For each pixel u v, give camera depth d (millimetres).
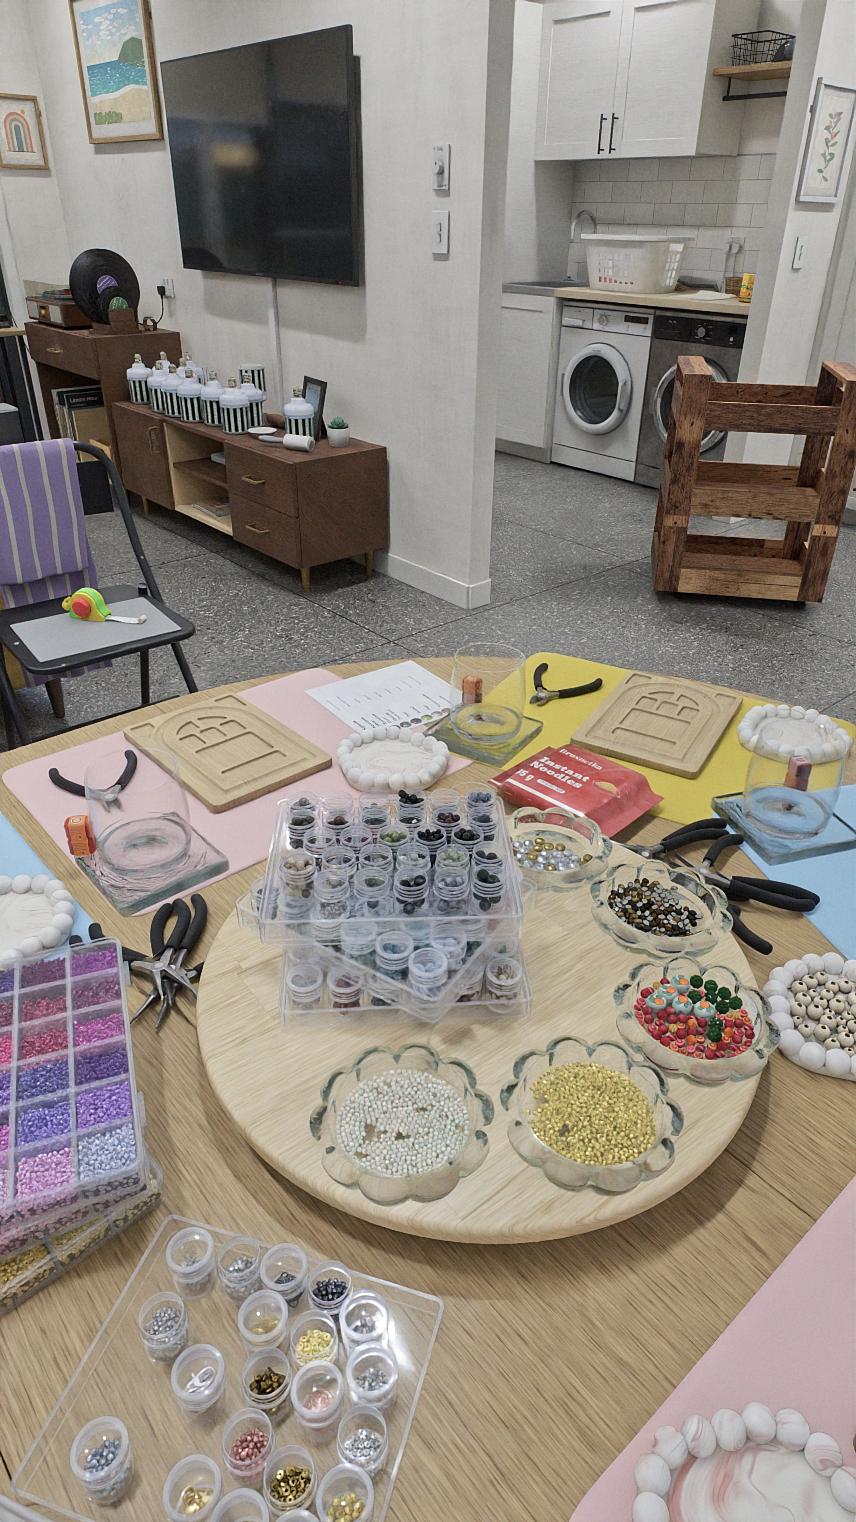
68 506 2105
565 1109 536
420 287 2975
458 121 2641
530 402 5161
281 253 3363
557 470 5138
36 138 4504
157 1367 455
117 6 3715
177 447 3830
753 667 2932
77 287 3913
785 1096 600
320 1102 548
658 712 1036
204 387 3577
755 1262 504
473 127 2608
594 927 686
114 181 4218
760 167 4399
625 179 4944
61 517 2103
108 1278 492
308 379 3409
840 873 803
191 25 3415
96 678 2796
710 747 970
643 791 880
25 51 4346
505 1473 418
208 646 3012
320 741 989
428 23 2606
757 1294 488
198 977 682
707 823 850
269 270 3452
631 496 4687
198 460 3885
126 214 4235
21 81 4382
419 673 1137
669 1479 404
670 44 4200
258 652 2977
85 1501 407
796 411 2992
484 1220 485
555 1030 599
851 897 775
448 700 1075
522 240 5110
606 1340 468
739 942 726
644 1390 449
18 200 4566
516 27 4556
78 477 2100
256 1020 603
